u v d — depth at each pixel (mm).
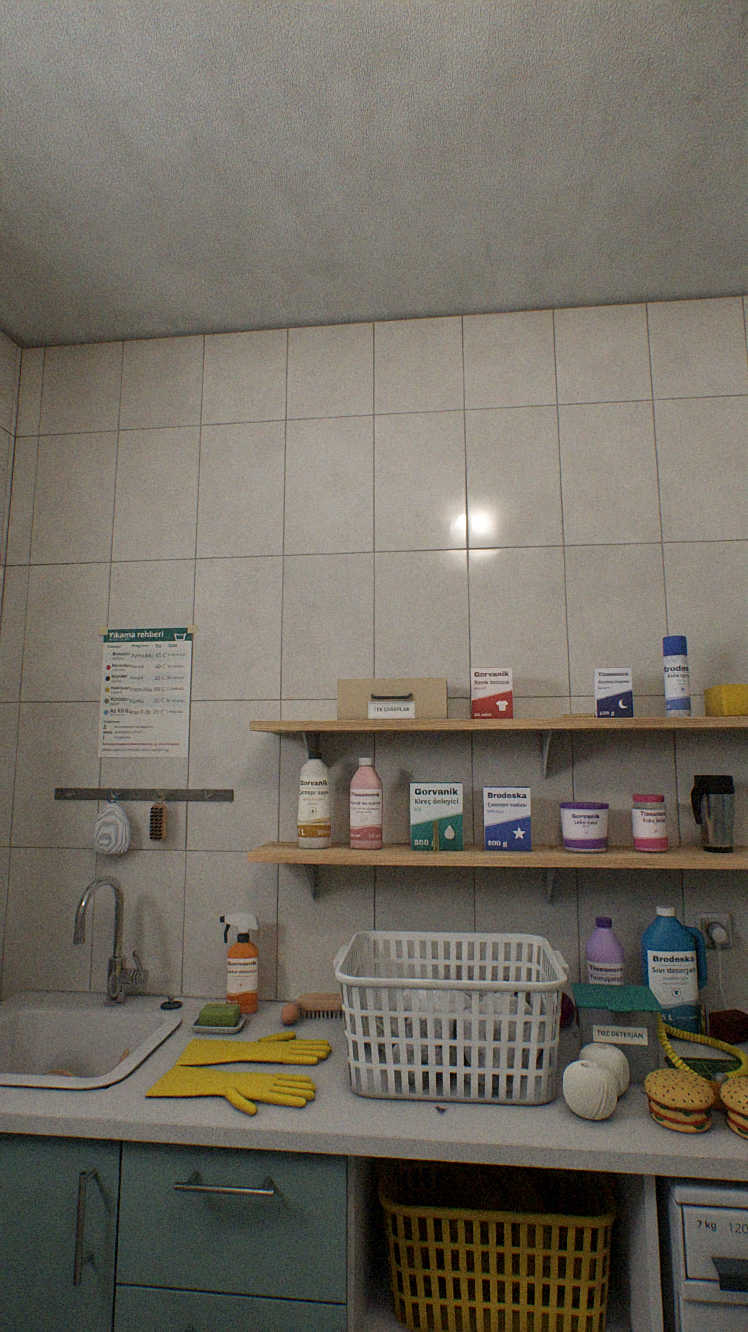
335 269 1775
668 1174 1077
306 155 1433
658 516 1823
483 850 1648
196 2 1142
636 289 1852
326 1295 1132
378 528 1907
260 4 1145
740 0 1141
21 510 2043
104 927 1843
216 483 1981
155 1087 1282
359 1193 1221
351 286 1841
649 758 1741
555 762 1767
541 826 1749
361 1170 1249
